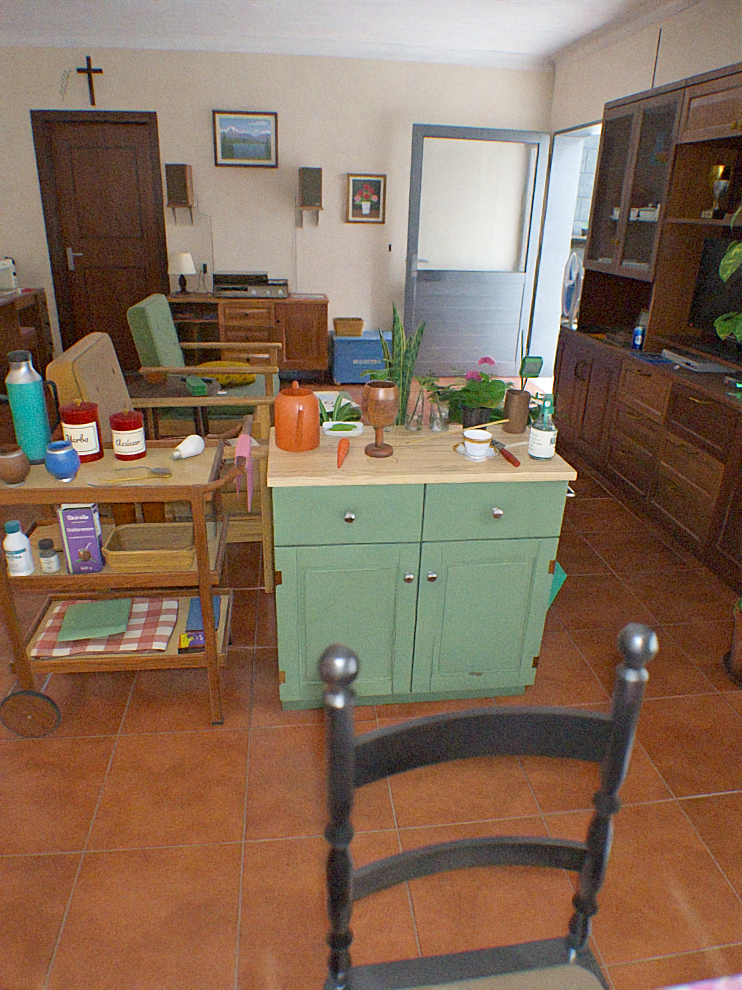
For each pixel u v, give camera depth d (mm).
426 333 5692
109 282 5471
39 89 4702
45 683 1884
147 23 4329
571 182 5323
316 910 1377
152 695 1982
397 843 1537
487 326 5753
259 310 5160
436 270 5481
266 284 5096
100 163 5093
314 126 5048
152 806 1609
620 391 3417
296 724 1894
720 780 1728
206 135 4979
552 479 1660
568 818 1613
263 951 1291
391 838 1550
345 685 677
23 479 1619
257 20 4245
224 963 1265
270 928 1336
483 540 1731
